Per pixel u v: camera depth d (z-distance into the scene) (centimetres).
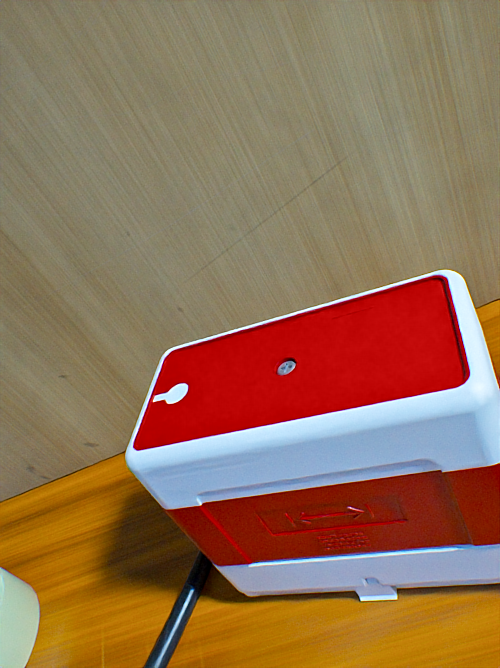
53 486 24.4
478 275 19.1
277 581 14.1
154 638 16.3
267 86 14.7
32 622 18.6
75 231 17.0
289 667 13.9
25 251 17.3
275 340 12.3
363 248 18.1
